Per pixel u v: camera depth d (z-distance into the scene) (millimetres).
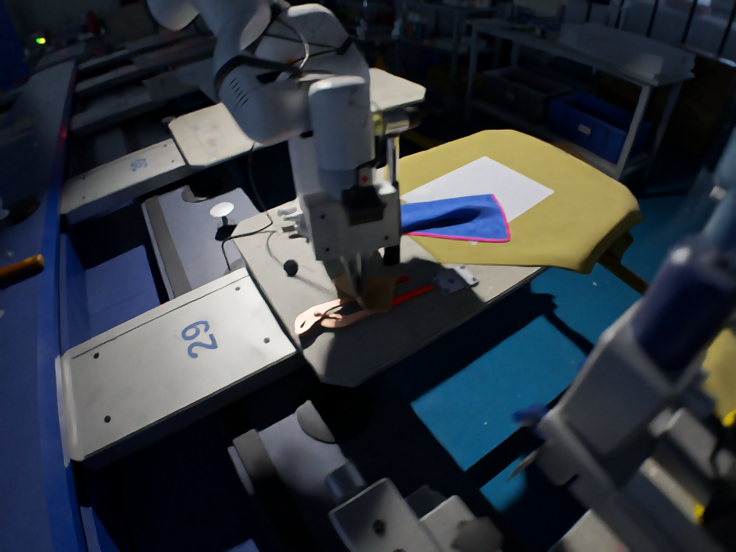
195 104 2115
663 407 180
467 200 839
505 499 1189
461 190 877
